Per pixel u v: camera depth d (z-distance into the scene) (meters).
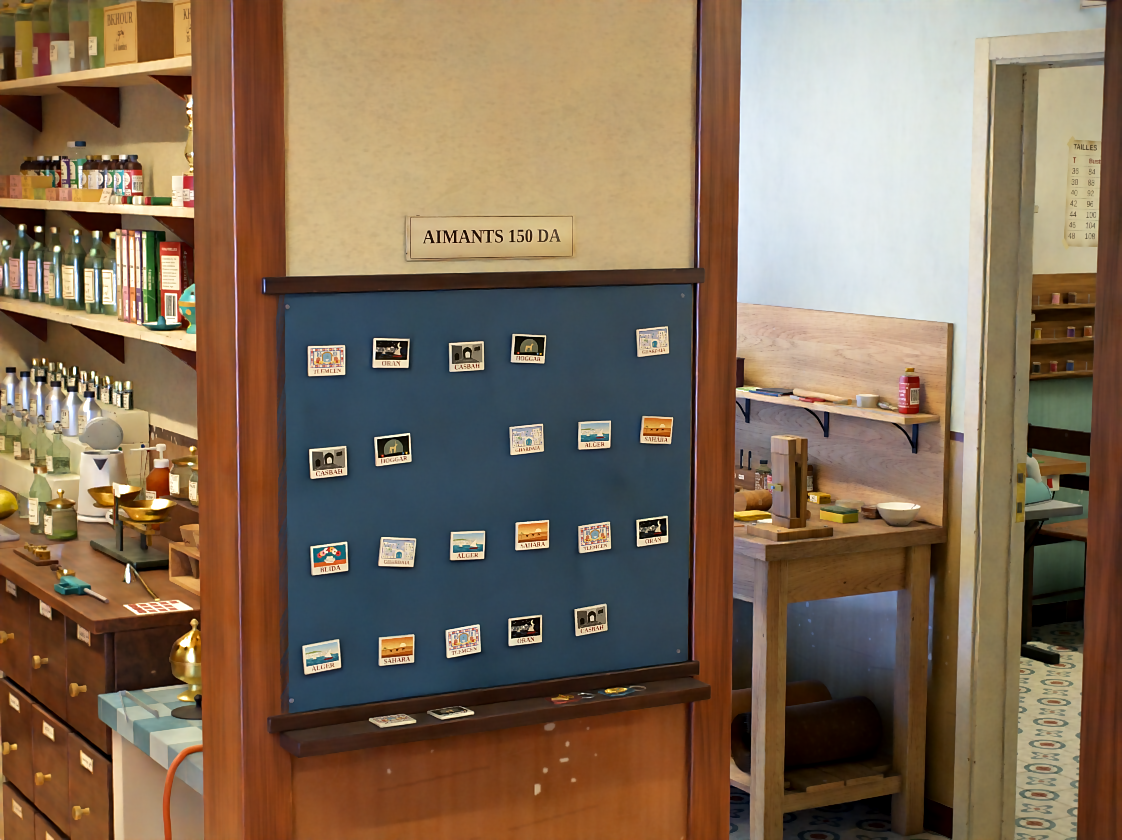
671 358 3.447
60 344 6.351
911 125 5.667
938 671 5.696
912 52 5.647
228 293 3.079
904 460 5.740
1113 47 4.054
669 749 3.543
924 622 5.662
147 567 4.726
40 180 5.936
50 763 4.642
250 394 3.085
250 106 3.037
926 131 5.614
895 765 5.729
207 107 3.113
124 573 4.592
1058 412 8.332
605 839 3.498
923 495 5.677
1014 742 5.650
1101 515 4.153
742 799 6.045
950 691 5.656
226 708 3.185
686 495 3.491
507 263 3.289
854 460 5.935
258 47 3.034
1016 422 5.517
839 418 5.985
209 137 3.112
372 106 3.146
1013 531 5.553
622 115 3.364
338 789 3.240
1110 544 4.135
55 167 6.026
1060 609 8.450
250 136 3.042
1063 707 7.115
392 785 3.287
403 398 3.211
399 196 3.184
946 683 5.669
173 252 5.080
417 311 3.207
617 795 3.501
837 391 5.987
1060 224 8.231
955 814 5.649
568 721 3.437
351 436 3.174
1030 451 7.998
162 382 5.543
